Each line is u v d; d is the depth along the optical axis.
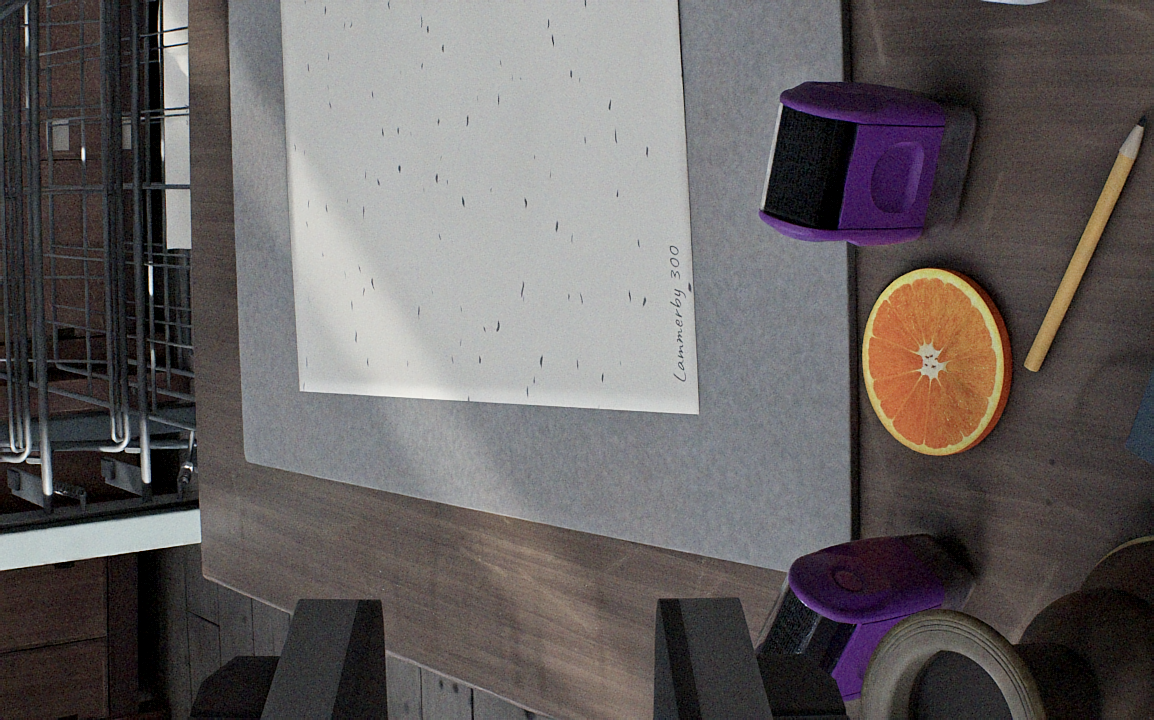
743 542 0.811
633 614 0.888
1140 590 0.616
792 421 0.780
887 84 0.727
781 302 0.779
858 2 0.735
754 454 0.801
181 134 1.817
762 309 0.789
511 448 0.950
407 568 1.055
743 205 0.793
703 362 0.823
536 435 0.931
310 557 1.149
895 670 0.573
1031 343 0.679
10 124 1.275
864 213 0.659
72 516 1.313
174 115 1.643
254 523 1.209
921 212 0.680
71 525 1.298
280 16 1.115
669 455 0.848
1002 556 0.699
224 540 1.249
